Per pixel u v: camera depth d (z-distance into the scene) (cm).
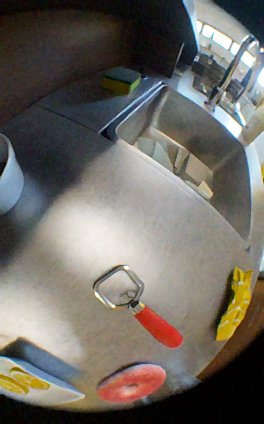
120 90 22.9
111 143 17.4
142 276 11.2
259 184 16.6
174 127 38.2
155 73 32.8
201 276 10.5
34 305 9.6
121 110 20.6
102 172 15.6
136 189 14.9
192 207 14.1
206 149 34.5
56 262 11.6
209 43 90.0
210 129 28.6
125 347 7.4
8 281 10.4
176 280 10.7
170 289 10.3
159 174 15.8
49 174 15.3
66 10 8.7
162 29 17.5
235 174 24.0
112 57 27.4
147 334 8.1
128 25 18.9
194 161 33.6
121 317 9.3
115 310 9.7
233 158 26.8
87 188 14.7
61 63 19.0
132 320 9.1
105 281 11.0
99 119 19.3
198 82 37.8
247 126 21.3
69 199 14.2
